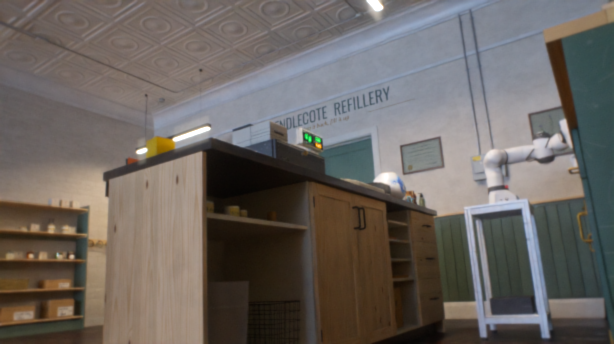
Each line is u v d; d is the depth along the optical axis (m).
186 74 5.915
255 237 2.134
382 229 2.587
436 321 3.147
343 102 5.279
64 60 5.378
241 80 6.125
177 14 4.619
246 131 1.976
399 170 4.737
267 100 5.992
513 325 3.361
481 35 4.438
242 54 5.485
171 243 1.509
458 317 4.146
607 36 0.856
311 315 1.889
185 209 1.493
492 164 2.949
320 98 5.484
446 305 4.227
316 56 5.520
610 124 0.831
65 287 5.491
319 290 1.910
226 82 6.211
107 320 1.655
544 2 4.138
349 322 2.093
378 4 3.393
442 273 4.302
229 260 2.209
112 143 6.668
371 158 5.064
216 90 6.389
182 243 1.476
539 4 4.161
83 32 4.838
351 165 5.213
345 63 5.347
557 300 3.711
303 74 5.698
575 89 0.873
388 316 2.462
